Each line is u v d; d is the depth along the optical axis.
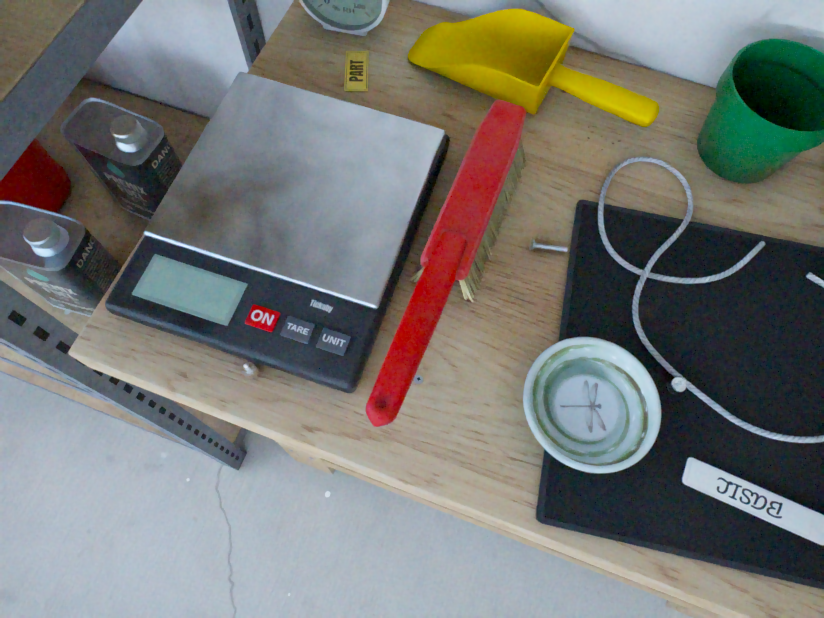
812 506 0.420
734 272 0.493
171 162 0.777
